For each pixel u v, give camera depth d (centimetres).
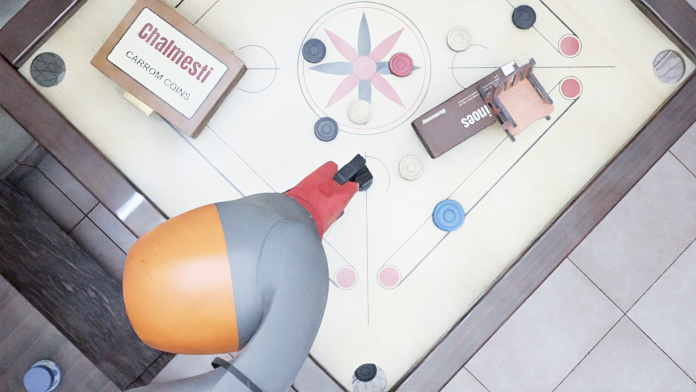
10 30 105.1
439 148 106.4
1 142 147.0
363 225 108.7
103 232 169.9
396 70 108.6
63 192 169.7
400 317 108.6
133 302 70.4
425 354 107.4
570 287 174.7
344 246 108.5
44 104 105.1
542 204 110.0
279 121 108.4
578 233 108.2
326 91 108.9
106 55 103.4
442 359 106.8
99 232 169.9
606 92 110.8
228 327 70.7
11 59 105.0
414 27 109.7
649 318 175.4
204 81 103.9
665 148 109.1
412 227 109.0
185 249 69.8
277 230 71.7
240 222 72.0
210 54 104.0
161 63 103.7
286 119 108.5
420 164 108.5
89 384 115.1
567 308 174.5
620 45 111.1
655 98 111.2
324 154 108.6
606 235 175.4
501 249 109.5
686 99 109.4
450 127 106.5
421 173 108.5
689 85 109.5
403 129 109.3
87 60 107.4
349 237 108.5
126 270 71.2
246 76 108.4
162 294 69.4
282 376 68.4
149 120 107.6
